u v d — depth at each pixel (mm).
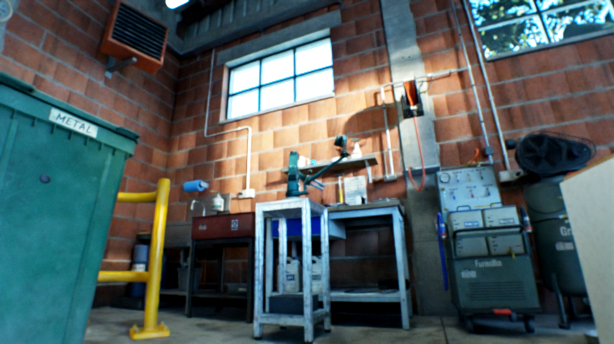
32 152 926
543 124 2346
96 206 1110
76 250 1032
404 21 3115
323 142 3144
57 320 952
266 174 3329
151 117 3906
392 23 3169
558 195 1768
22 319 862
